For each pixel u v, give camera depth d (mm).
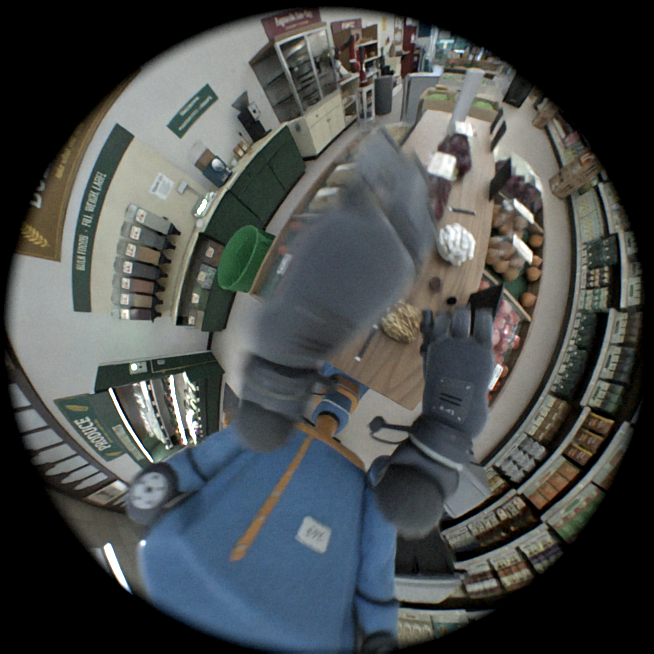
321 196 456
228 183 800
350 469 231
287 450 234
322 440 281
